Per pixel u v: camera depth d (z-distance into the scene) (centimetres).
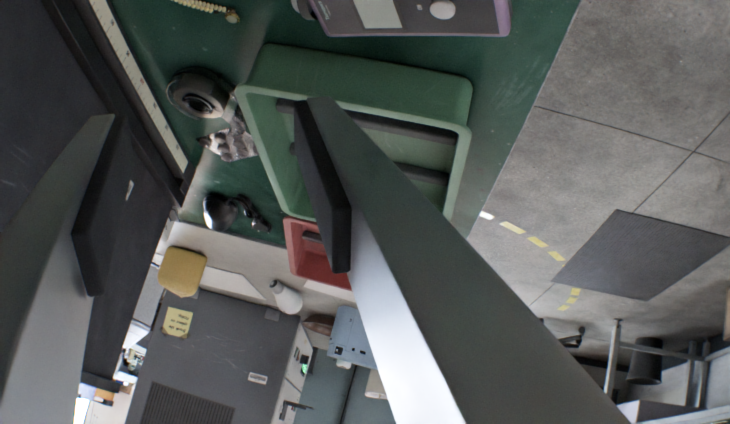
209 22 49.6
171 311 159.5
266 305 158.8
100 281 5.7
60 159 6.5
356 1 38.8
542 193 223.3
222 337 157.2
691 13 120.0
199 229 109.1
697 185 186.2
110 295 66.3
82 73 50.3
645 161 183.3
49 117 46.8
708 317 304.5
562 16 38.7
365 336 134.3
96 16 47.6
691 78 140.4
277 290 128.3
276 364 154.6
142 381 151.6
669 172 184.7
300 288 131.3
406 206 5.6
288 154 66.3
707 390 322.9
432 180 63.6
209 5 46.9
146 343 629.4
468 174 63.7
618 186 202.9
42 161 47.2
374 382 138.5
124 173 7.5
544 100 170.2
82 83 50.7
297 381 181.2
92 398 643.8
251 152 72.2
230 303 160.9
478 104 51.4
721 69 132.6
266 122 56.2
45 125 46.4
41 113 45.4
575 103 167.0
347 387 230.9
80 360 5.1
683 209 203.9
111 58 53.3
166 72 59.1
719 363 318.1
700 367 342.7
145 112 62.6
